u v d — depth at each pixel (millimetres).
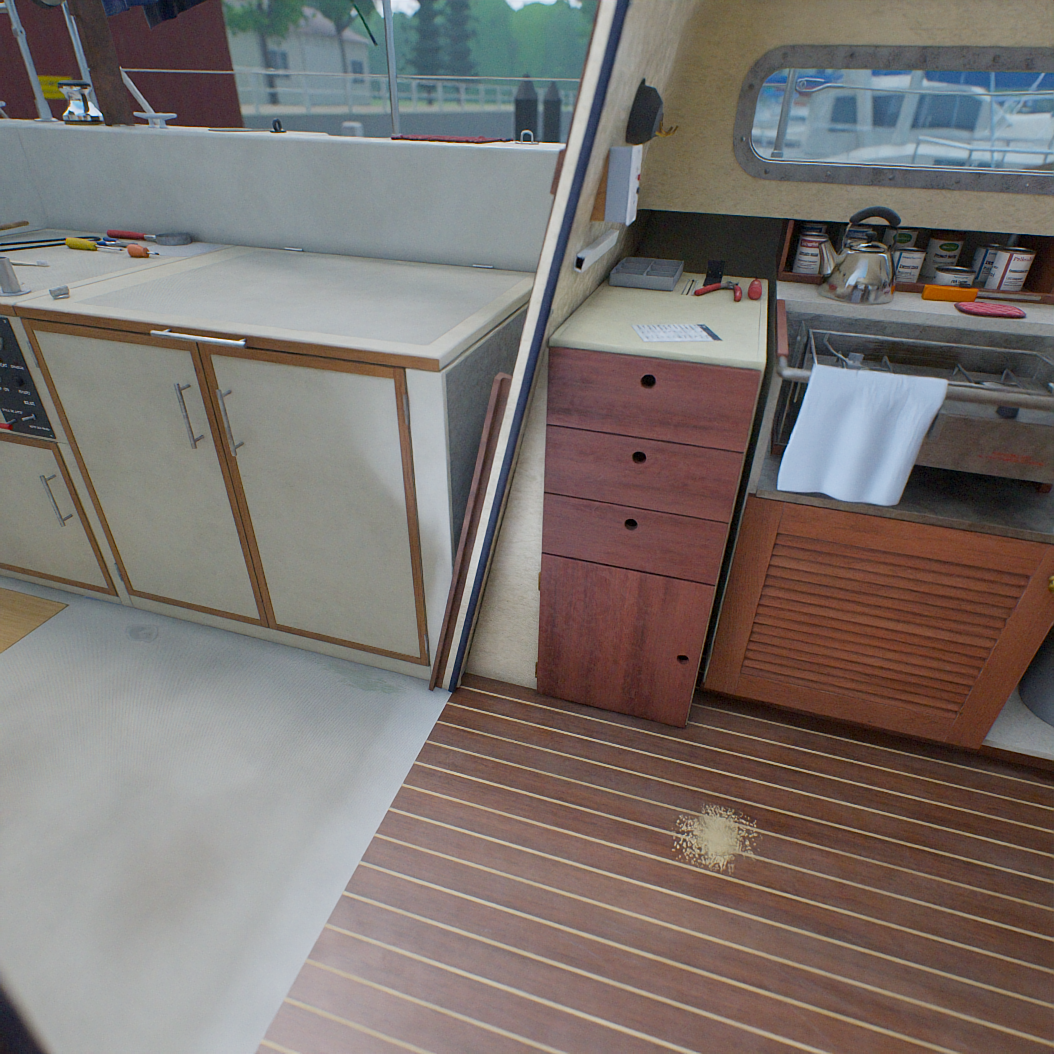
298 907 1231
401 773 1480
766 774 1502
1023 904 1270
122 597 1916
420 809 1407
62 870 1278
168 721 1586
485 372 1474
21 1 4838
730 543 1540
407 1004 1104
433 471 1368
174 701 1638
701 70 1462
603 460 1289
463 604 1518
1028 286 1634
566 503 1364
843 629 1407
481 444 1261
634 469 1280
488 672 1721
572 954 1175
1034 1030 1095
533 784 1465
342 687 1690
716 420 1183
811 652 1470
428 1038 1065
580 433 1273
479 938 1193
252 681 1700
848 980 1151
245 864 1297
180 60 6206
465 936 1196
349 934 1193
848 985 1145
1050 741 1465
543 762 1514
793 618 1428
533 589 1532
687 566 1359
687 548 1337
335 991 1117
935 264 1703
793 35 1382
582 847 1344
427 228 1874
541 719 1619
